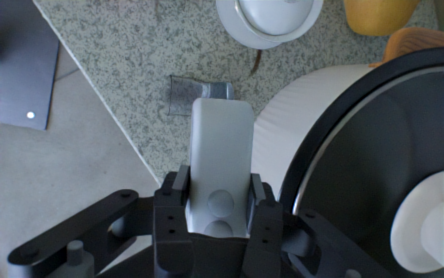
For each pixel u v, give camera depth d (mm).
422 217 266
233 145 173
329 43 407
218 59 372
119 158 1241
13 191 1163
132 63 347
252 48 380
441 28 471
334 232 134
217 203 166
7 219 1183
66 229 113
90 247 117
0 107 1073
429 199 264
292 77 404
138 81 353
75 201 1236
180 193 157
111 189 1263
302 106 304
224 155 172
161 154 382
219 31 364
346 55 418
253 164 346
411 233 268
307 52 401
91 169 1221
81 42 328
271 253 103
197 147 170
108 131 1203
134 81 352
